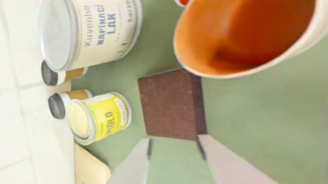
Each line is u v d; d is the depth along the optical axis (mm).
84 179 491
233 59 192
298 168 182
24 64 413
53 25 257
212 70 166
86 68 399
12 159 497
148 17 259
